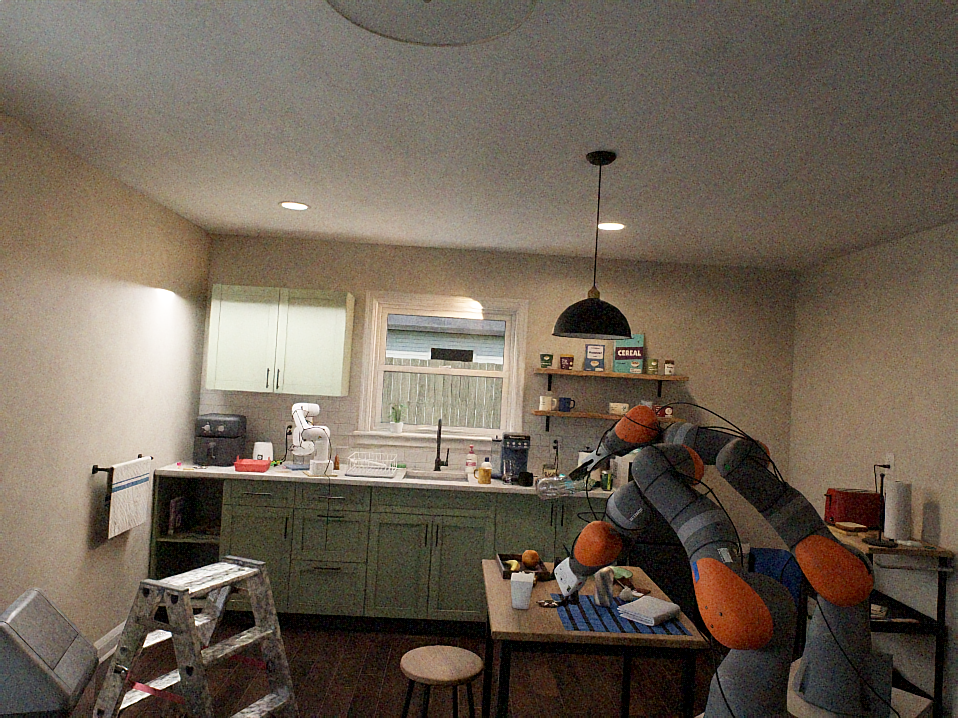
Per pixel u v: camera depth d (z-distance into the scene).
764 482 2.090
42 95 2.351
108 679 2.447
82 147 2.916
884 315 3.799
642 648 2.208
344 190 3.371
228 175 3.221
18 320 2.698
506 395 4.805
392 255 4.736
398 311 4.833
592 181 2.984
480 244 4.544
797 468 4.655
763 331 4.802
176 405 4.280
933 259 3.430
